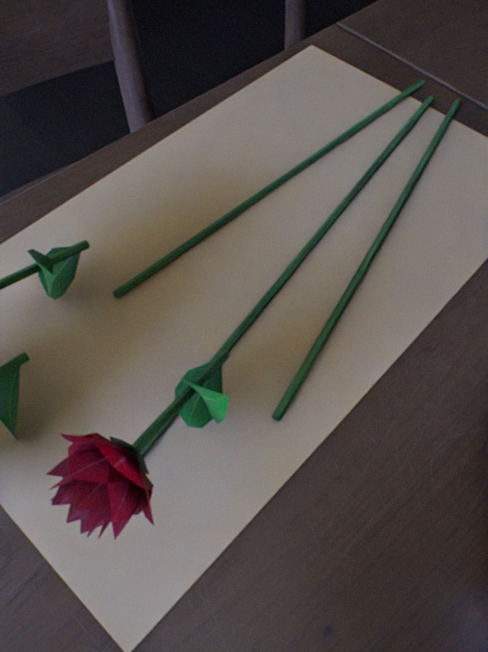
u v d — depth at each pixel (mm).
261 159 454
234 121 479
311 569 291
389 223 414
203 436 327
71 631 273
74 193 431
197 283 386
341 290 386
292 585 287
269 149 461
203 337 363
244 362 354
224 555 294
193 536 298
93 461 242
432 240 412
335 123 480
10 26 470
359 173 448
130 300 378
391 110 491
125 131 1604
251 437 328
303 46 543
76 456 244
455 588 287
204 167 448
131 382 345
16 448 321
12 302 375
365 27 564
